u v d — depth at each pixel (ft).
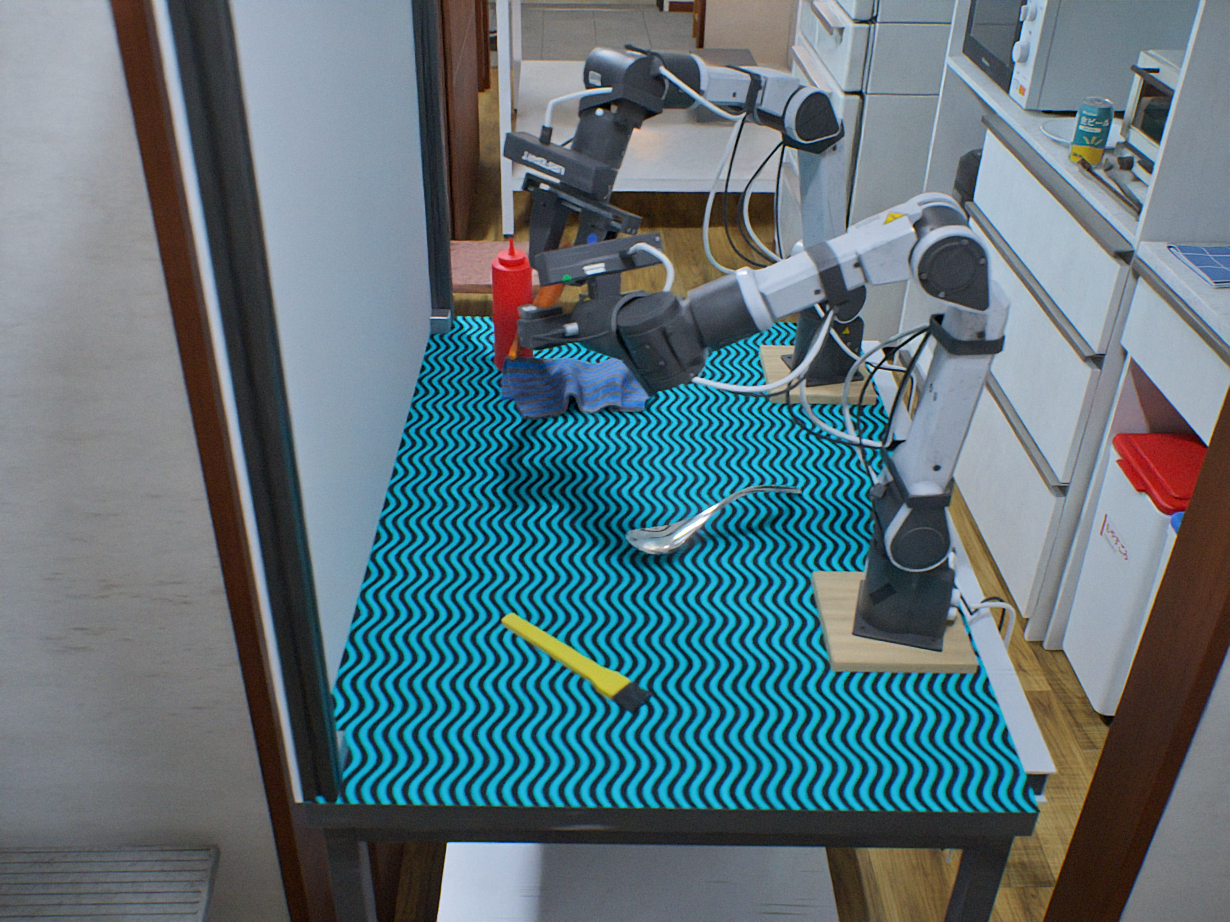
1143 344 6.659
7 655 4.077
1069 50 8.288
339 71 3.707
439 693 3.763
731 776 3.503
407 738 3.600
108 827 4.561
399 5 4.791
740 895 5.579
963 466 9.343
